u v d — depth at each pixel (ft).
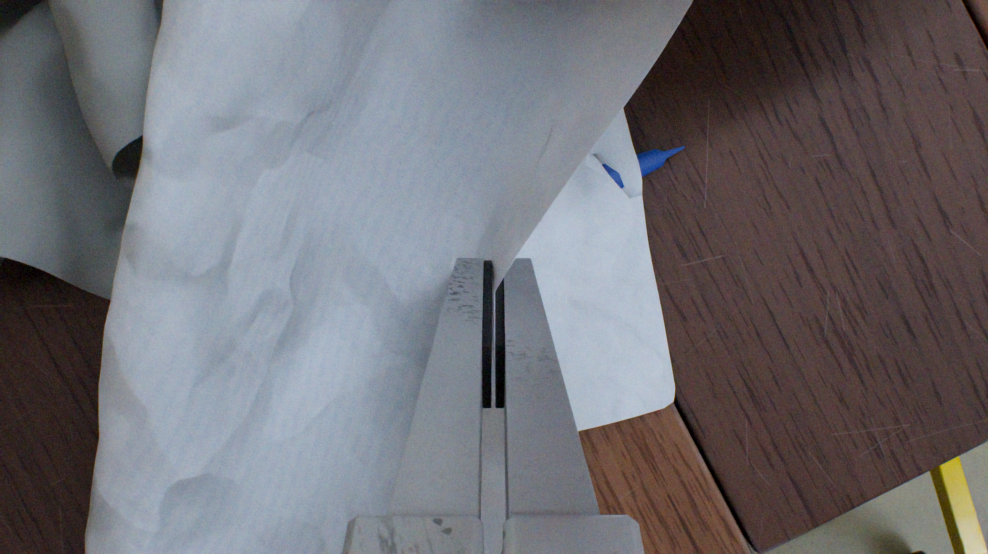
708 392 0.697
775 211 0.691
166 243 0.493
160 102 0.469
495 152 0.636
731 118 0.691
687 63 0.691
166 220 0.487
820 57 0.686
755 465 0.696
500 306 0.535
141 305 0.509
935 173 0.684
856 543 3.446
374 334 0.682
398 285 0.671
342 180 0.638
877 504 3.438
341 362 0.677
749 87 0.689
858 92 0.685
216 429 0.581
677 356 0.697
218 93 0.469
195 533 0.605
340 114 0.597
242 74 0.471
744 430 0.696
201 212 0.492
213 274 0.518
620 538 0.348
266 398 0.618
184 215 0.488
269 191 0.530
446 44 0.653
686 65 0.691
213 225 0.501
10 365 0.725
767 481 0.696
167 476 0.566
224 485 0.604
